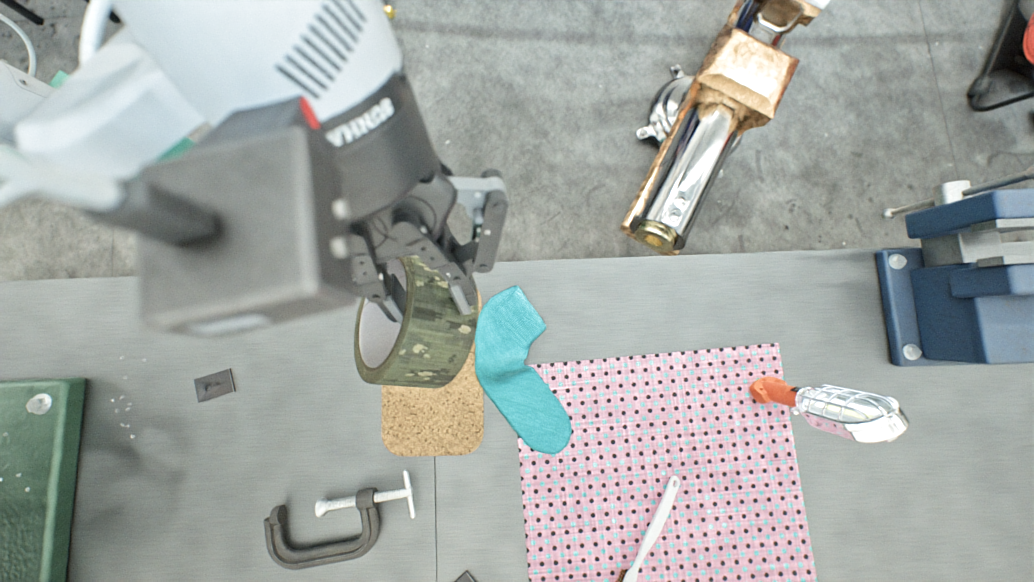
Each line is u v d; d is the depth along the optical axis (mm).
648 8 1591
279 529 502
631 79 1554
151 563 513
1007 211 430
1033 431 531
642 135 1476
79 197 67
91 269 1469
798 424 532
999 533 516
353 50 125
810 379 539
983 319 461
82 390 532
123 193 73
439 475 525
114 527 519
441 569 512
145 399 538
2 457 501
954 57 1562
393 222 194
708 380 538
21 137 114
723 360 541
